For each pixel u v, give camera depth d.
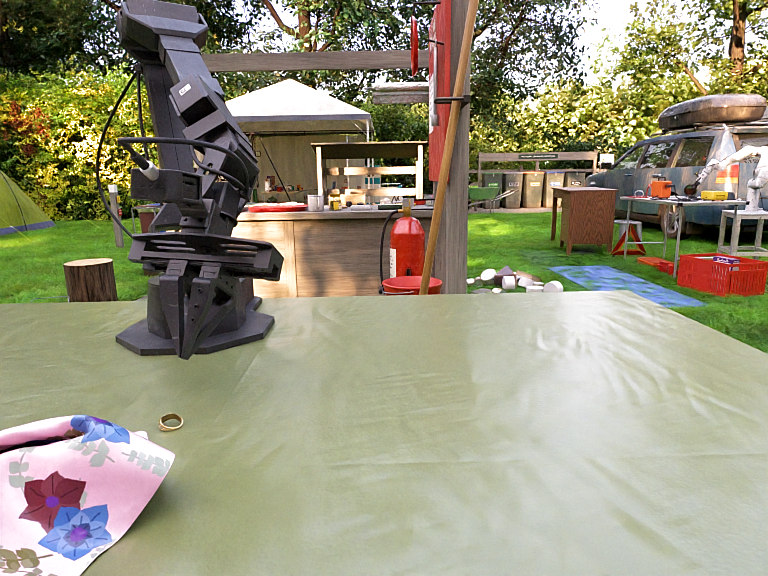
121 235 7.379
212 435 0.460
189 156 0.748
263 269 0.496
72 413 0.508
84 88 12.104
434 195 2.362
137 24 0.654
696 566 0.299
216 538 0.329
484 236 7.978
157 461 0.345
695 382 0.556
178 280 0.494
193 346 0.500
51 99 12.450
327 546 0.320
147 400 0.535
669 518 0.340
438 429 0.464
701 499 0.359
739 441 0.434
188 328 0.491
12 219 9.542
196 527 0.340
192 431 0.468
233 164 0.549
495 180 14.174
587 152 14.633
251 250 0.514
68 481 0.324
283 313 0.864
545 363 0.619
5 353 0.689
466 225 1.850
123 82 12.576
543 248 6.754
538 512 0.349
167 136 0.735
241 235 2.698
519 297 0.946
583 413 0.489
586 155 14.651
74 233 9.052
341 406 0.513
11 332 0.784
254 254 0.523
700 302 3.912
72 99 12.215
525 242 7.287
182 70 0.623
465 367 0.610
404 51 2.502
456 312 0.852
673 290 4.316
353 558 0.310
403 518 0.345
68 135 12.522
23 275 5.216
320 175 5.972
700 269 4.246
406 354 0.658
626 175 8.561
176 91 0.566
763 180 4.844
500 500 0.362
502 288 4.310
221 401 0.530
